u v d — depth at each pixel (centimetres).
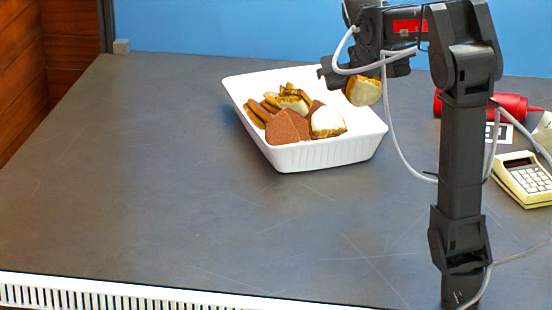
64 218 214.8
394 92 259.1
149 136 242.5
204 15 274.0
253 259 202.2
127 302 194.9
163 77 267.6
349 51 213.7
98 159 234.1
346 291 193.5
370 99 222.3
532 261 200.5
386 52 190.1
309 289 194.2
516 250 203.5
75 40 301.2
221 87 262.5
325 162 228.3
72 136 242.9
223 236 208.7
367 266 199.8
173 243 206.9
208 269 199.7
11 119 288.3
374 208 216.3
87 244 207.0
